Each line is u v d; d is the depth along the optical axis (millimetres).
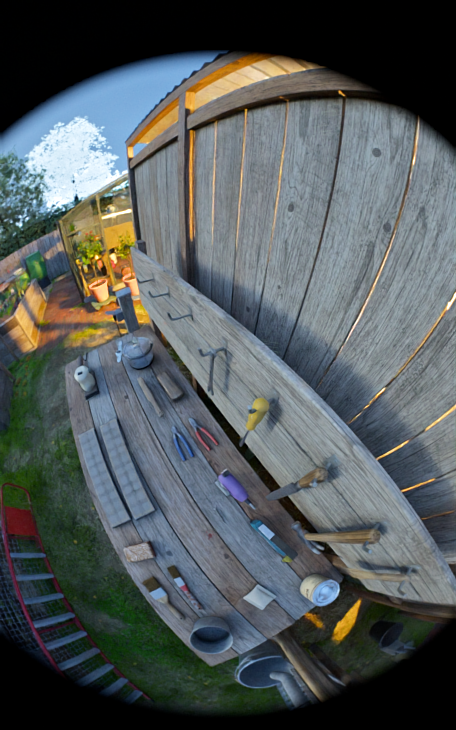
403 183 106
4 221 3246
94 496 632
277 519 629
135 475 692
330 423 273
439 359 214
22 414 1613
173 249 927
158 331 1253
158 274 632
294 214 334
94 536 1063
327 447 299
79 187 8750
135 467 724
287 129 166
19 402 1708
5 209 2569
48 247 3565
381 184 141
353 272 308
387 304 277
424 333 228
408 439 326
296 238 374
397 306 259
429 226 121
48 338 2482
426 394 260
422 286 194
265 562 523
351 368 427
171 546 554
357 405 450
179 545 559
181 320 637
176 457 774
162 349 1145
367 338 354
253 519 632
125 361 1081
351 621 548
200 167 429
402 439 343
